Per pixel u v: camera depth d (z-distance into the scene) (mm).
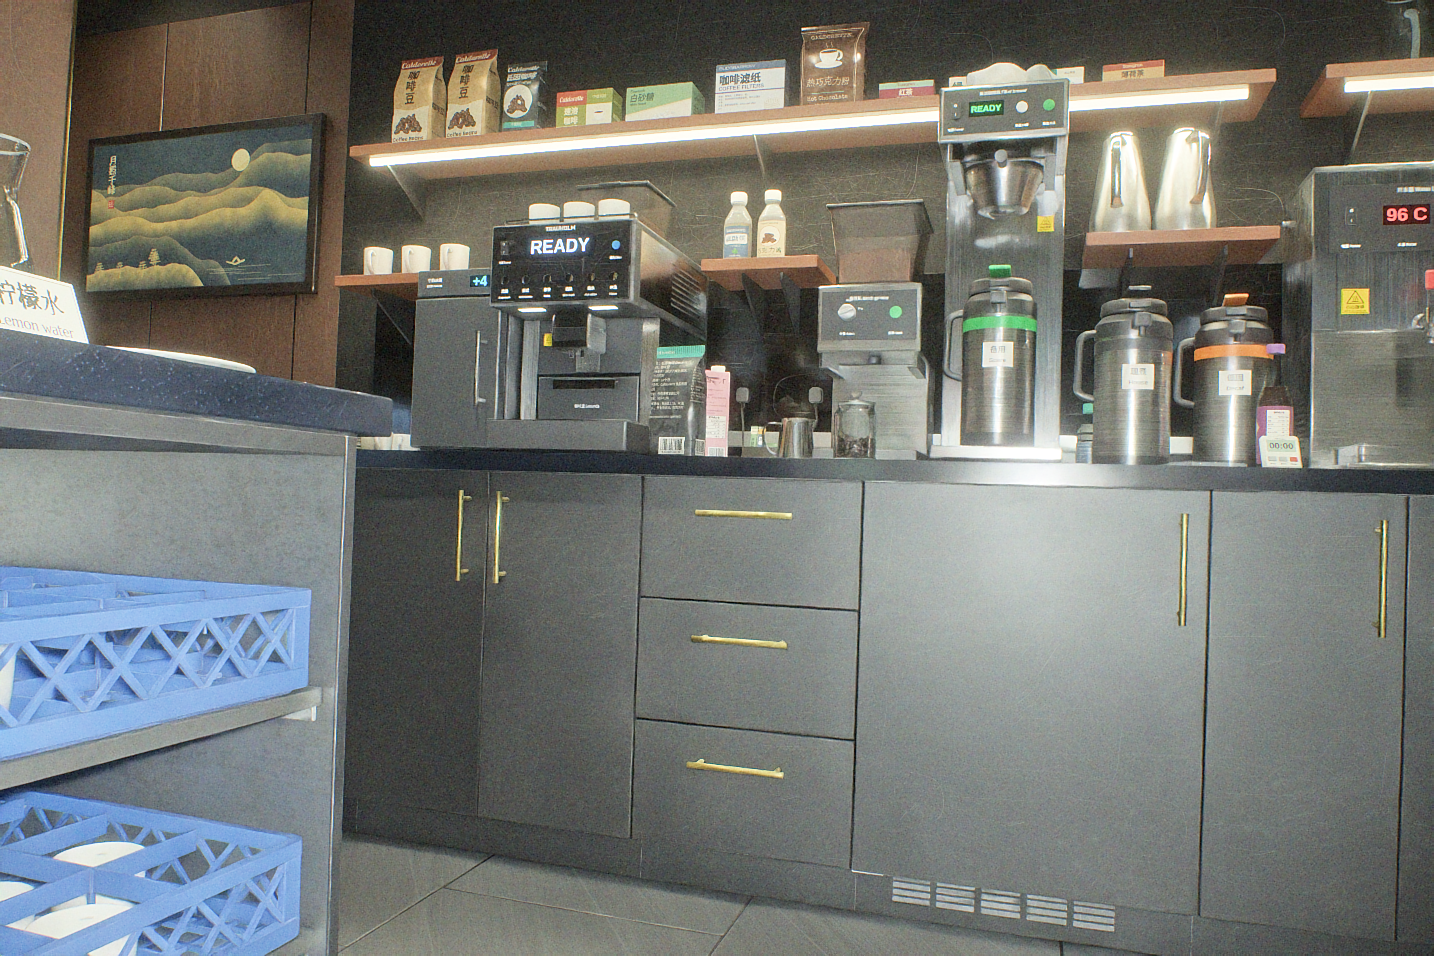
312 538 1015
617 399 2414
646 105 2712
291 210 3224
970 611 1899
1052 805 1843
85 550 1107
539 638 2166
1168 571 1798
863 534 1965
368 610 2299
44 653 972
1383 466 1878
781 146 2716
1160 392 2036
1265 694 1744
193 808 1050
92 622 744
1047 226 2268
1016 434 2064
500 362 2408
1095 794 1822
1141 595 1810
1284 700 1734
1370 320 2023
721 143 2710
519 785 2169
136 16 3495
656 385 2237
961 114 2086
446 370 2442
